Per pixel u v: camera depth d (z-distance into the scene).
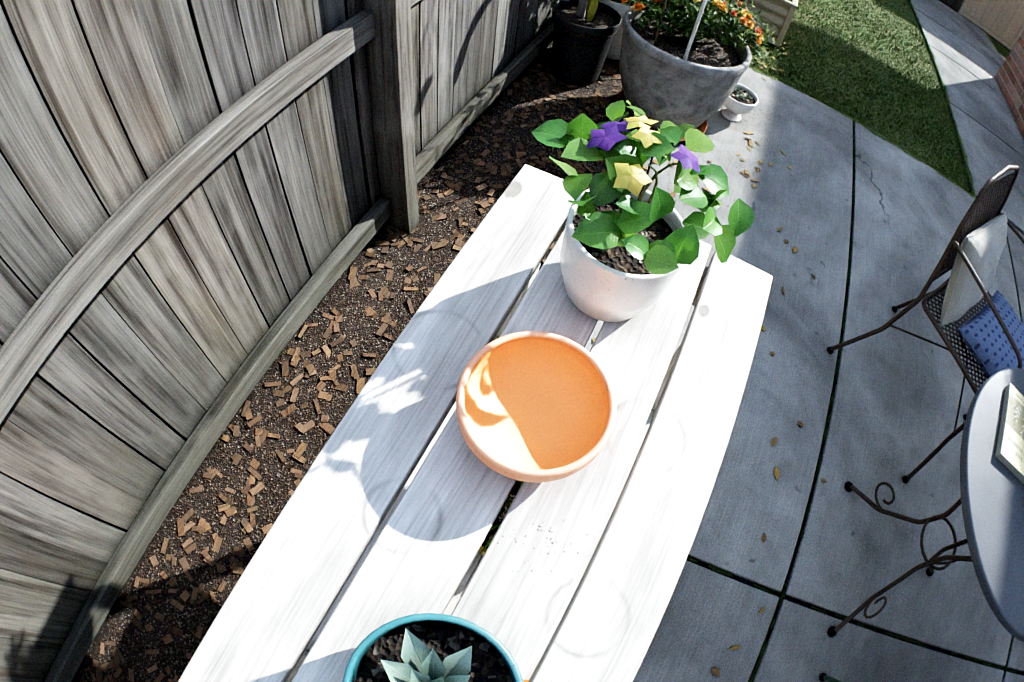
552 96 2.274
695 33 1.718
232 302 1.250
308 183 1.329
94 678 0.997
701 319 0.558
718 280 0.587
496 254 0.576
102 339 0.876
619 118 0.439
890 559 1.366
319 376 1.544
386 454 0.461
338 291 1.692
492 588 0.412
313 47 1.050
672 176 2.082
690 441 0.489
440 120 1.867
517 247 0.583
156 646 1.094
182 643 1.114
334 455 0.455
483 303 0.545
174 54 0.747
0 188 0.541
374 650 0.310
